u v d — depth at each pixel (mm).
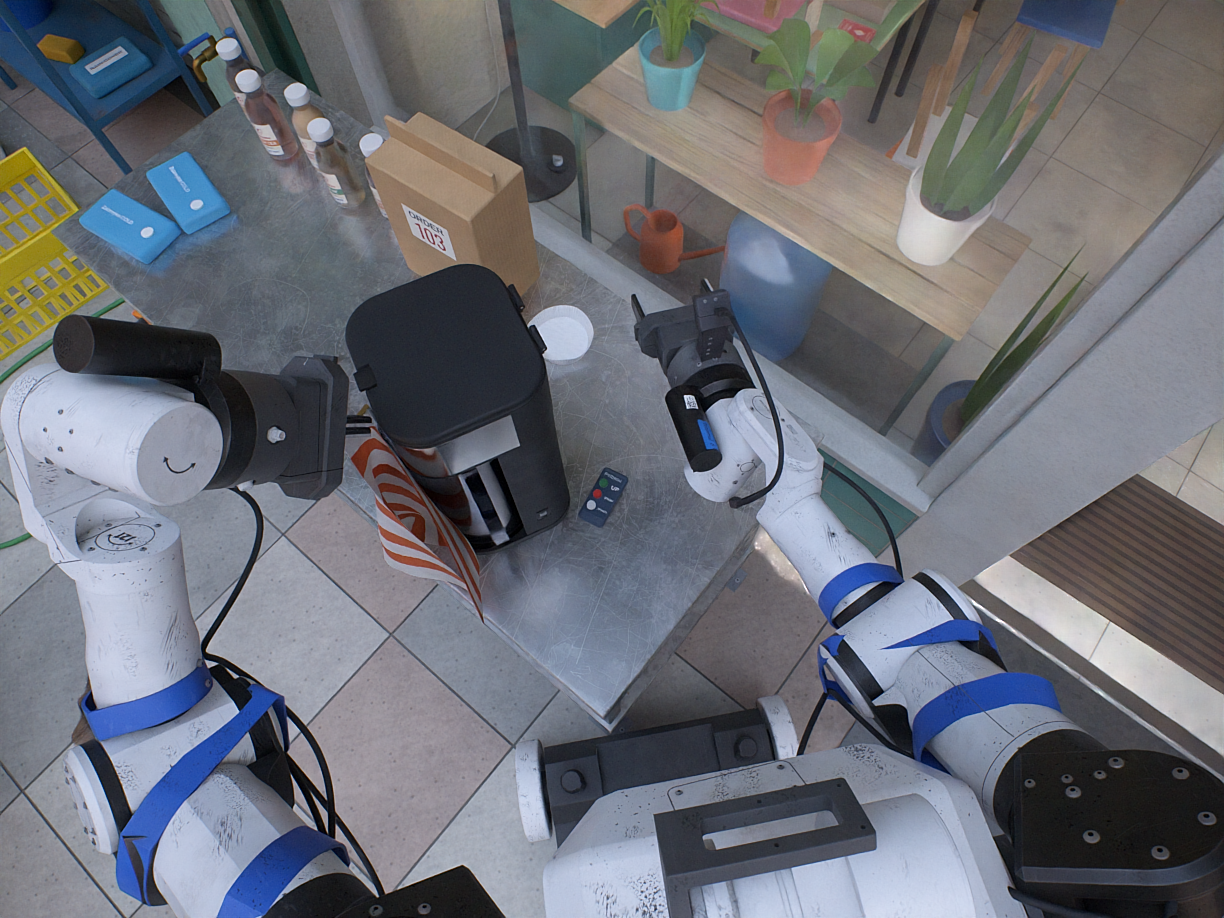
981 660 604
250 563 624
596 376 1218
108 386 448
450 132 1099
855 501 1704
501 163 1074
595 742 1548
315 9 1626
